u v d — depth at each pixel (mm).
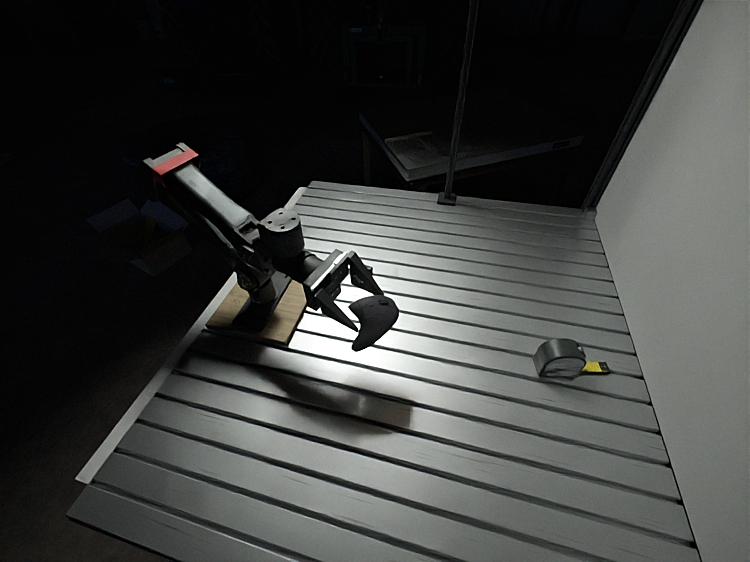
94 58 6546
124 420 652
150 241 2394
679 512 513
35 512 1279
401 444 598
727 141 551
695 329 554
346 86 3342
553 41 5381
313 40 3370
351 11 3730
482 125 1679
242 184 2681
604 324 757
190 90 4544
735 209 514
